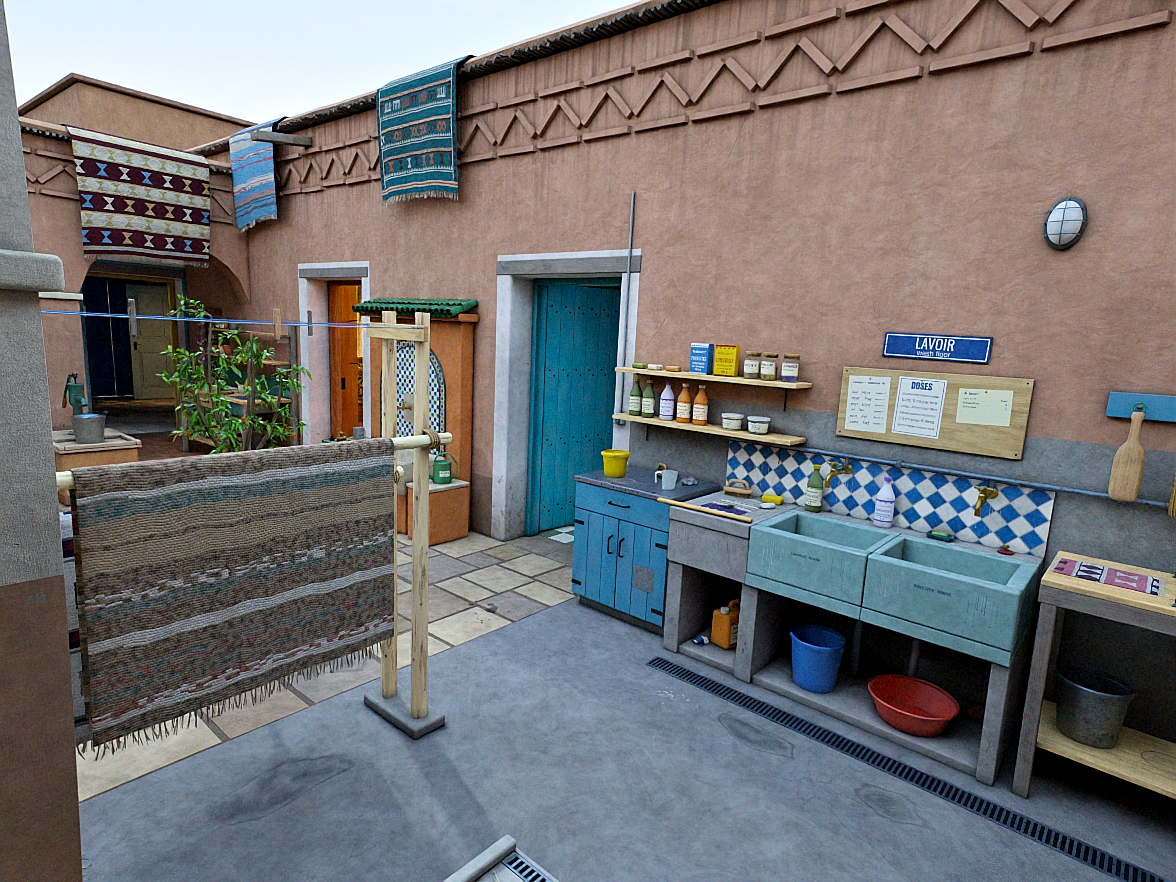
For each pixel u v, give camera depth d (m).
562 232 4.672
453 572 4.683
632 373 4.393
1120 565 2.770
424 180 5.379
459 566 4.803
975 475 3.120
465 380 5.384
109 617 1.894
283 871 2.138
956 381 3.153
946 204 3.130
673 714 3.082
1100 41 2.742
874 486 3.443
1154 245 2.689
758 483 3.864
